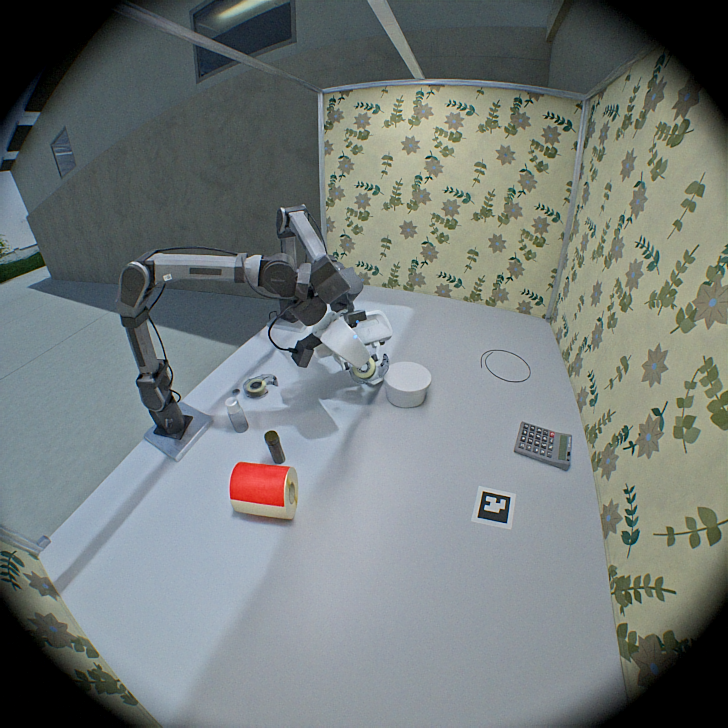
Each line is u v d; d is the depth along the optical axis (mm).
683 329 298
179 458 562
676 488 252
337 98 910
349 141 1024
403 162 1016
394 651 282
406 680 245
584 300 758
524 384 794
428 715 204
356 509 504
